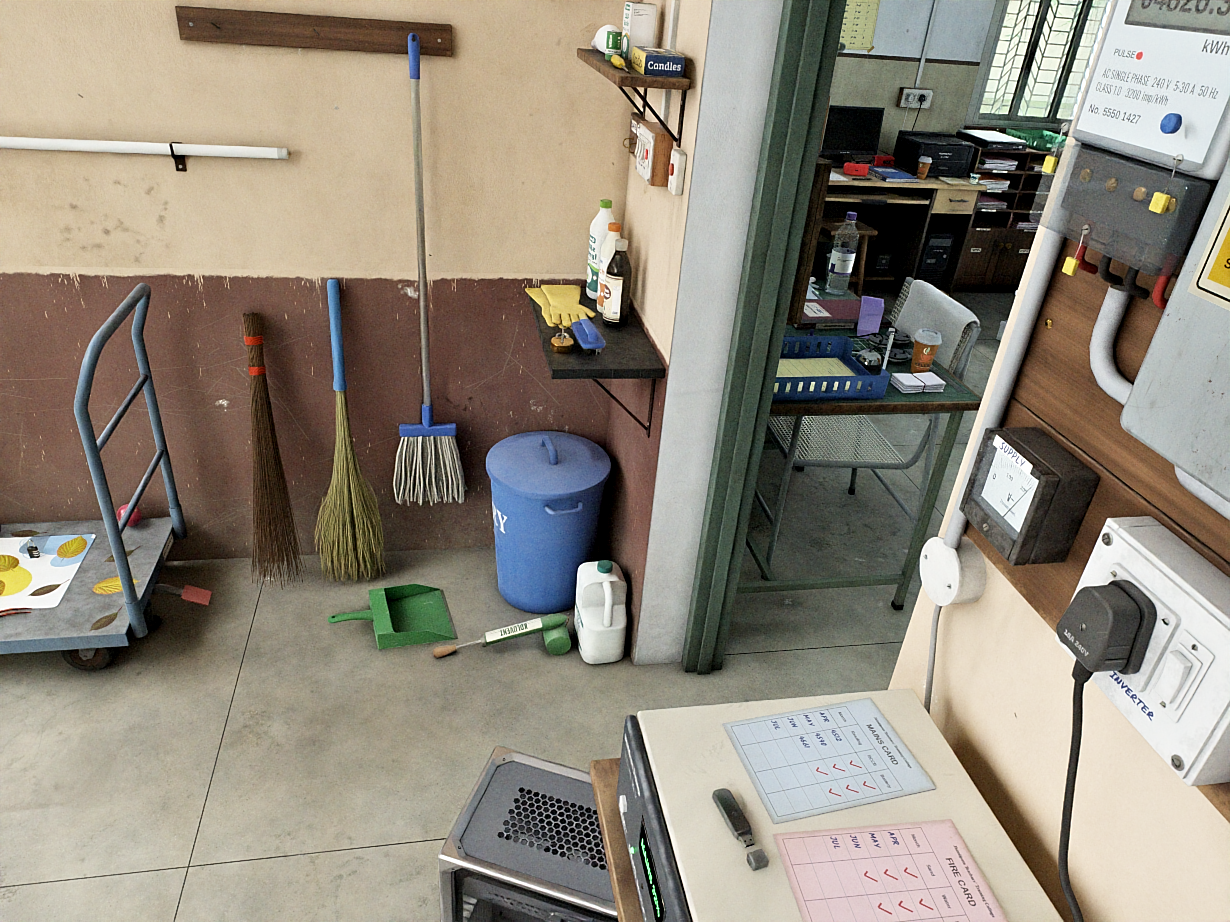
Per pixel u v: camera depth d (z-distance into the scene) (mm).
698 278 1886
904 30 5181
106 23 1958
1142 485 623
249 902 1769
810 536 3086
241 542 2711
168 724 2148
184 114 2079
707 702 2348
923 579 889
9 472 2458
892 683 1019
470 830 1413
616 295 2156
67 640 2122
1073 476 658
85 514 2566
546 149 2271
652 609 2355
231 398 2464
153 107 2060
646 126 1952
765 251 1833
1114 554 599
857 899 664
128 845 1859
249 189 2190
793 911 652
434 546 2849
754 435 2069
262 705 2223
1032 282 708
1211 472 460
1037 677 768
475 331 2493
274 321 2374
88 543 2441
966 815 740
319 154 2178
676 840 698
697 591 2294
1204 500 555
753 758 776
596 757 2158
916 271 5413
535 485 2365
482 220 2335
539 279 2448
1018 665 793
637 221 2250
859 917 651
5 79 1978
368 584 2674
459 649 2455
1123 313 629
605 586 2356
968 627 867
